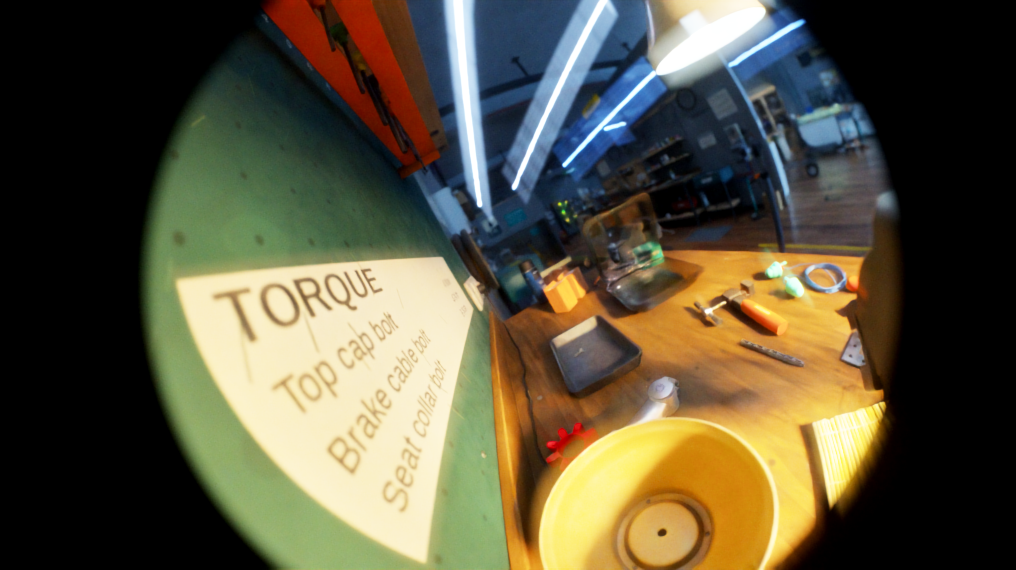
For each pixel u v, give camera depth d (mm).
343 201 195
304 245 115
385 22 247
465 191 8733
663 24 110
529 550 112
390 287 224
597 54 3145
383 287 208
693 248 2569
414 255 365
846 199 903
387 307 197
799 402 117
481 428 230
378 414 110
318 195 150
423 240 482
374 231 247
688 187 3421
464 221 1381
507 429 287
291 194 113
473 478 148
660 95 2702
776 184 1800
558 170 10862
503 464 220
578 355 481
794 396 127
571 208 10724
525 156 6629
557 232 11224
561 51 2817
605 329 514
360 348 130
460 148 5058
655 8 106
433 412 168
